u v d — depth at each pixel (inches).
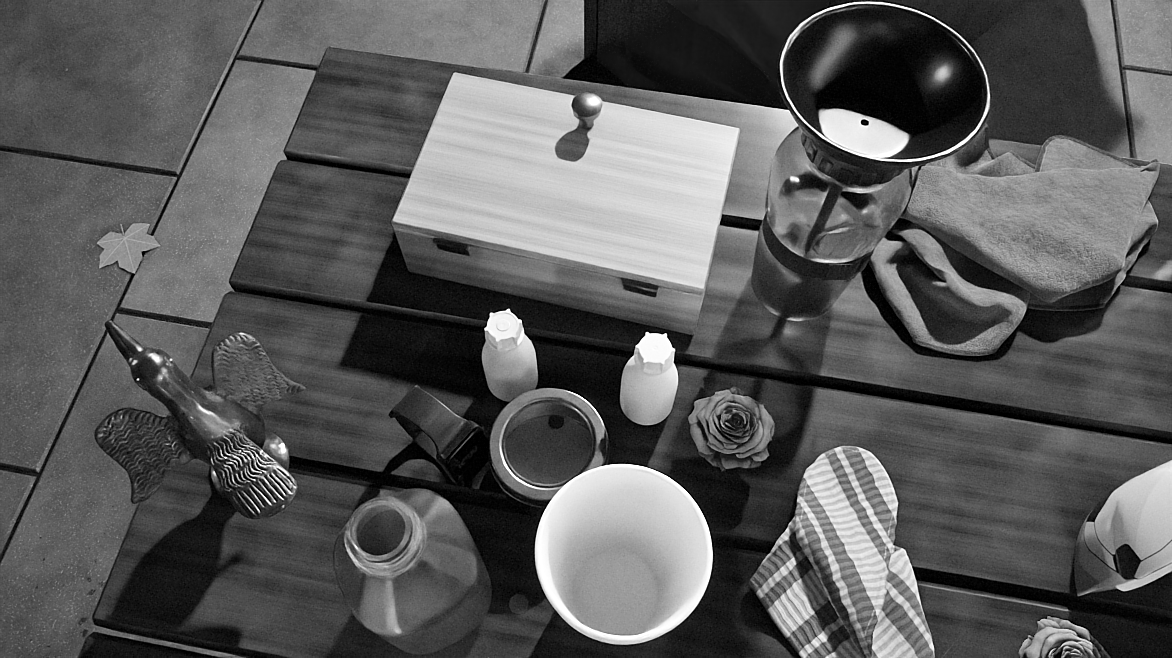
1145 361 26.00
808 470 24.33
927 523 23.83
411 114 30.14
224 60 70.78
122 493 54.83
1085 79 69.91
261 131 67.57
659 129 26.32
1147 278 27.28
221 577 23.18
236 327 26.48
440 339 26.28
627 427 25.06
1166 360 26.01
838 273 23.54
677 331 26.37
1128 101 69.04
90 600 51.93
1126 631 22.56
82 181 65.48
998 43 71.60
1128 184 27.89
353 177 28.96
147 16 72.96
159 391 19.85
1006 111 68.44
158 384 19.73
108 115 68.25
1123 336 26.37
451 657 22.29
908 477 24.40
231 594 22.98
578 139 26.15
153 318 60.56
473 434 22.54
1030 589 23.10
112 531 53.76
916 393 25.61
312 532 23.71
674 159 25.82
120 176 65.68
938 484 24.31
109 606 22.84
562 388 25.60
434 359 25.99
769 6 51.45
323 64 31.15
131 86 69.56
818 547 22.54
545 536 18.72
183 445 21.29
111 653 22.33
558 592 19.78
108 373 58.47
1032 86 69.57
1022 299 26.33
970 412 25.37
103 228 63.62
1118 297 26.97
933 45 20.07
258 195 64.91
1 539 53.55
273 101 68.90
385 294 27.00
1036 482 24.34
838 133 20.24
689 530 19.31
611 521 21.58
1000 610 22.80
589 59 70.35
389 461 24.61
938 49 20.03
